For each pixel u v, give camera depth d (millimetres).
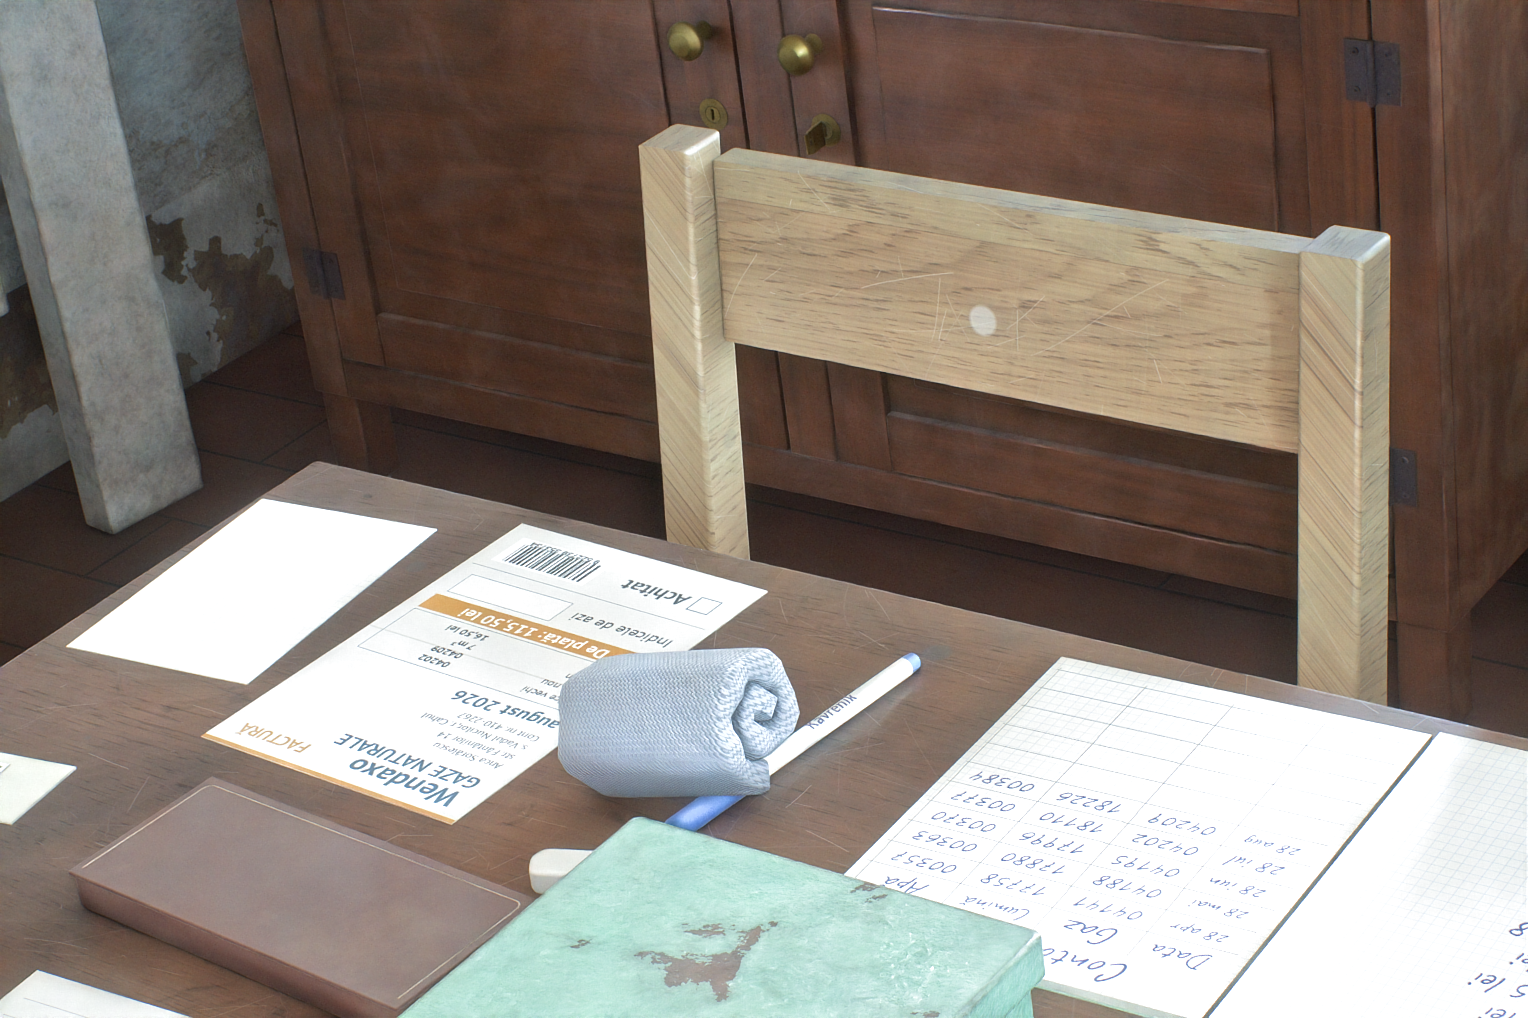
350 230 3208
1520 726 2728
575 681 1371
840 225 1580
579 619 1524
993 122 2714
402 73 3079
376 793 1415
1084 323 1516
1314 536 1459
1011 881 1294
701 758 1325
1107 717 1389
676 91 2903
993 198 1530
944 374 1573
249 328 3692
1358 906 1250
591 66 2940
